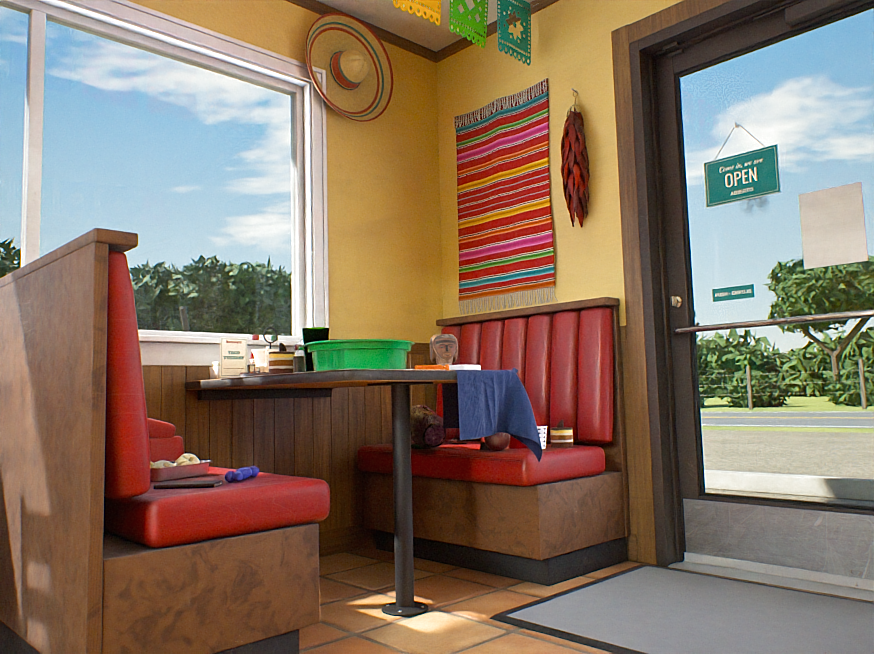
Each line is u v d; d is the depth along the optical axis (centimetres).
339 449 317.8
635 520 284.7
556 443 276.2
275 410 297.3
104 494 158.2
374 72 349.4
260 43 308.1
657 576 257.0
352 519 319.3
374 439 331.8
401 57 365.4
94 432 149.8
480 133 355.6
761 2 258.9
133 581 152.9
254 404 290.9
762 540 258.5
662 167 294.3
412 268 358.0
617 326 291.4
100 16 262.9
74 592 151.8
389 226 349.9
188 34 284.0
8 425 196.6
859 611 211.4
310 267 315.8
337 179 330.4
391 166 354.2
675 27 281.2
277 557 176.9
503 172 343.0
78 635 148.8
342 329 325.0
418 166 367.0
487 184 350.5
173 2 282.1
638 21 293.9
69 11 259.0
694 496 277.9
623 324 293.1
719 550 269.7
